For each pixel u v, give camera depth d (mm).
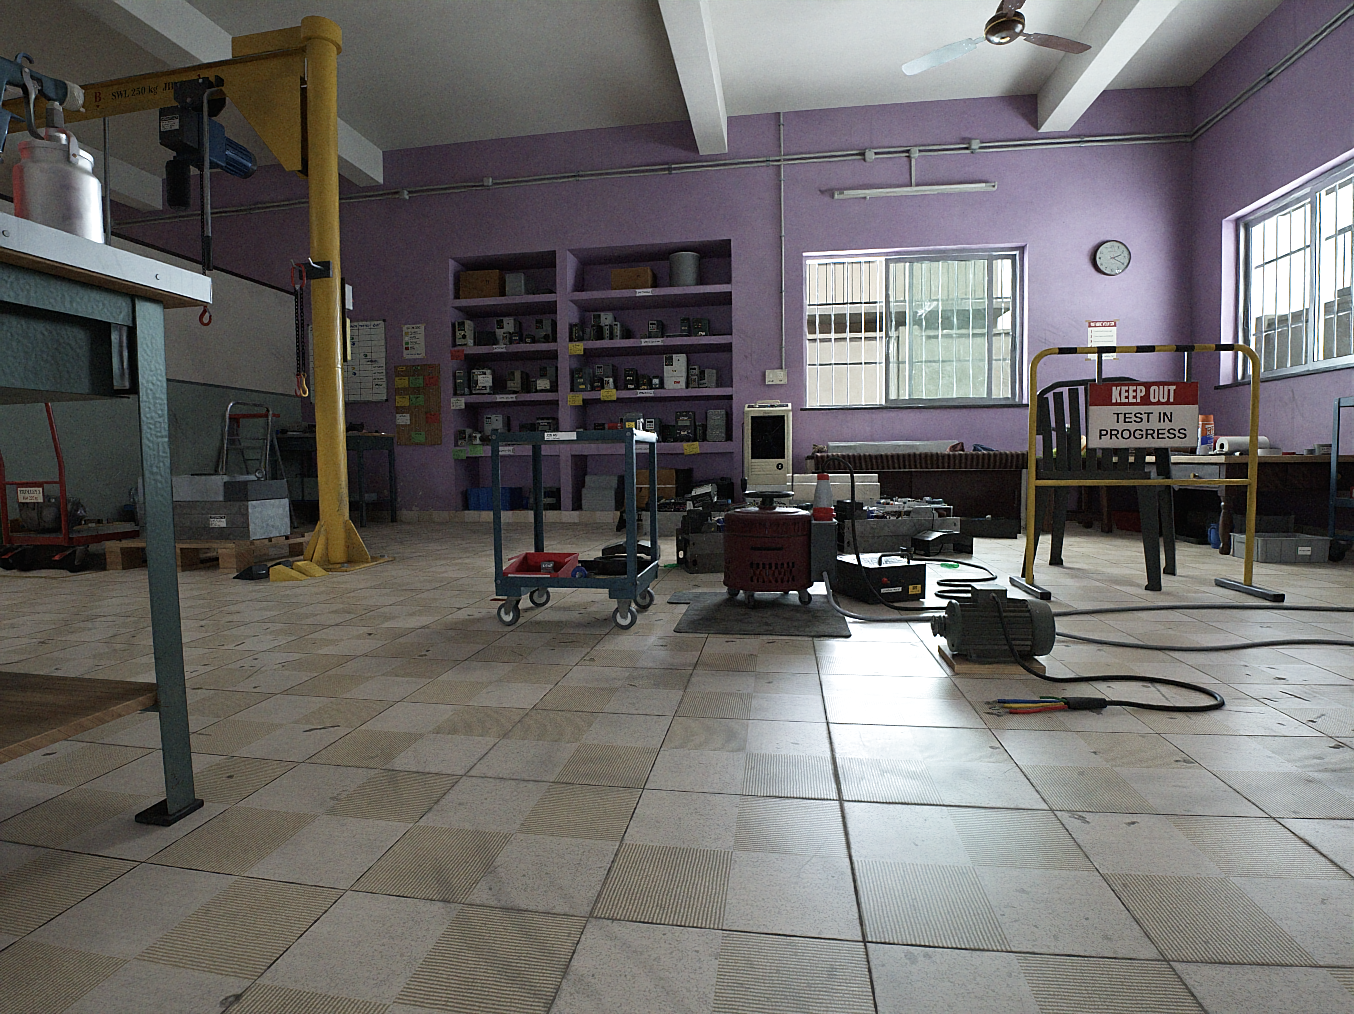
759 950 685
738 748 1186
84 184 857
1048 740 1189
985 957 665
